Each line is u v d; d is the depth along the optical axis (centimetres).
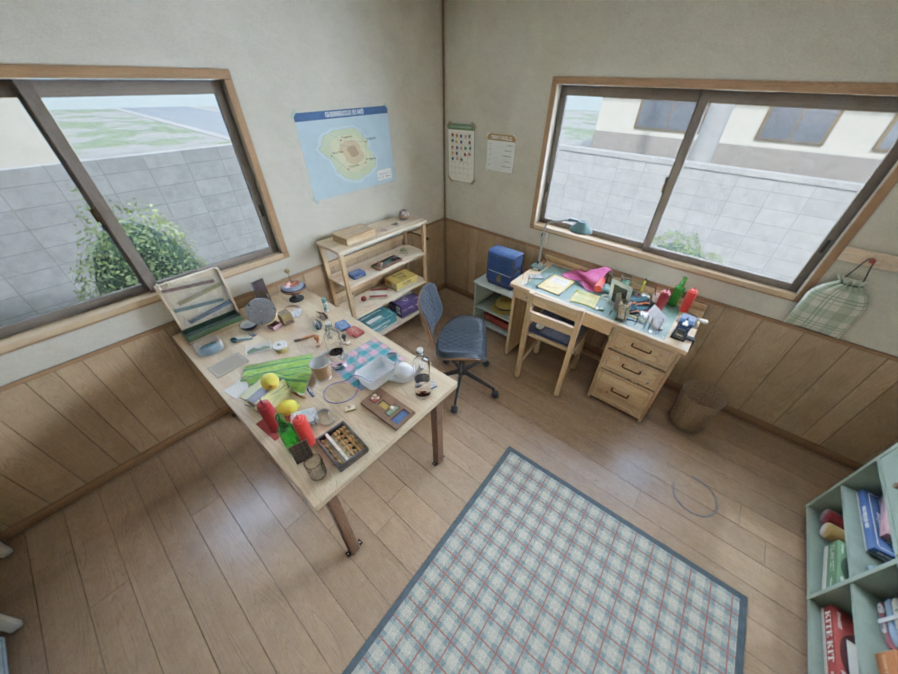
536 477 210.1
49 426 172.4
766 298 205.9
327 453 135.7
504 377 279.9
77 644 146.2
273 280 232.7
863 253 170.1
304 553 175.3
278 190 211.4
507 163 272.9
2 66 121.4
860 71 146.7
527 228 289.6
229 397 162.0
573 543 180.8
